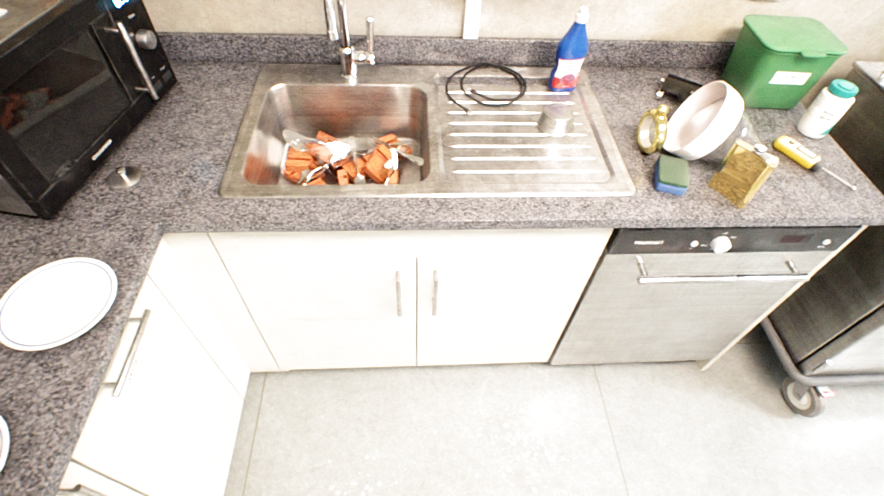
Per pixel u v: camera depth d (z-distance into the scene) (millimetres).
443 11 1257
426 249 1114
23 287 818
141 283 876
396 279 1139
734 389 1731
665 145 1143
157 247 934
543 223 1002
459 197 1023
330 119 1340
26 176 851
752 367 1790
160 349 1014
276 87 1249
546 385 1708
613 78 1351
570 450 1569
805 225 1056
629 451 1576
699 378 1752
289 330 1377
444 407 1640
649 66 1396
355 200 1003
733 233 1106
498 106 1241
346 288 1223
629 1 1263
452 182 1055
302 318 1329
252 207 977
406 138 1399
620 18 1298
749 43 1220
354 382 1682
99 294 824
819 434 1641
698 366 1780
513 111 1231
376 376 1699
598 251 1157
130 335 907
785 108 1286
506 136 1169
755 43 1196
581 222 1006
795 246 1160
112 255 885
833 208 1056
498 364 1750
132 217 945
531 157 1119
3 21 841
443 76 1316
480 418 1622
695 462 1563
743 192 1018
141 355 942
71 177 945
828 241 1144
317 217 968
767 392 1729
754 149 966
